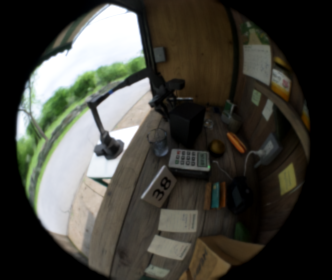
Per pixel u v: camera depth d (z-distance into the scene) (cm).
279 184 9.6
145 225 22.5
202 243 12.1
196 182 31.6
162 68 55.3
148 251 14.5
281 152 12.5
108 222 22.1
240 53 26.2
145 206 27.7
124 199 29.7
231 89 51.5
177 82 25.8
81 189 108.0
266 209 10.7
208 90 59.4
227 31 17.8
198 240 15.2
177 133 42.3
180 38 34.7
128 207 27.8
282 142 12.3
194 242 15.7
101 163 59.7
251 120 35.4
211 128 49.9
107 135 59.2
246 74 30.4
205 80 54.4
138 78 30.9
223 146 35.7
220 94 58.3
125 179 35.9
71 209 74.2
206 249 8.7
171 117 38.4
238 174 29.2
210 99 64.3
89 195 102.0
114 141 62.1
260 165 25.2
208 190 26.2
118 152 64.0
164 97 34.0
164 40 37.8
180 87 26.4
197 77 54.5
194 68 50.0
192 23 22.5
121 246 14.9
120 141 71.9
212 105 67.6
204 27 22.6
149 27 29.4
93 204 91.9
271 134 16.9
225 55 34.4
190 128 35.3
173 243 16.7
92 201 95.3
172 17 20.7
